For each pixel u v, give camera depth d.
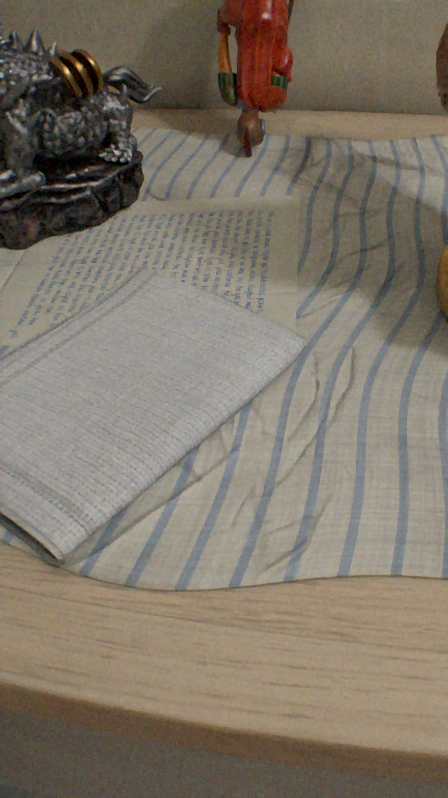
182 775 0.286
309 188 0.500
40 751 0.301
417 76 0.614
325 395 0.323
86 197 0.443
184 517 0.267
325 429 0.305
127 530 0.262
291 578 0.245
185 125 0.620
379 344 0.353
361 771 0.212
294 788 0.274
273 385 0.329
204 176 0.523
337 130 0.597
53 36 0.635
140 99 0.458
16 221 0.429
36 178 0.418
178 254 0.429
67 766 0.308
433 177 0.513
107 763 0.294
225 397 0.309
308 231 0.448
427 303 0.381
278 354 0.333
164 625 0.231
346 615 0.234
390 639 0.226
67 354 0.335
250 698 0.210
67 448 0.285
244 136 0.537
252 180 0.514
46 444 0.287
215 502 0.273
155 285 0.377
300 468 0.287
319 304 0.382
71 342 0.343
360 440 0.300
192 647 0.225
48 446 0.286
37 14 0.622
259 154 0.554
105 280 0.407
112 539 0.259
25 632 0.228
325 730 0.202
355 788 0.264
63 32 0.631
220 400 0.307
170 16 0.610
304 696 0.211
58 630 0.229
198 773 0.281
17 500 0.262
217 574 0.246
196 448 0.298
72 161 0.445
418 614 0.233
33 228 0.439
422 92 0.623
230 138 0.584
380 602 0.238
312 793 0.275
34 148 0.407
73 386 0.316
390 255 0.422
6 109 0.388
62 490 0.265
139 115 0.649
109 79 0.437
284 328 0.348
